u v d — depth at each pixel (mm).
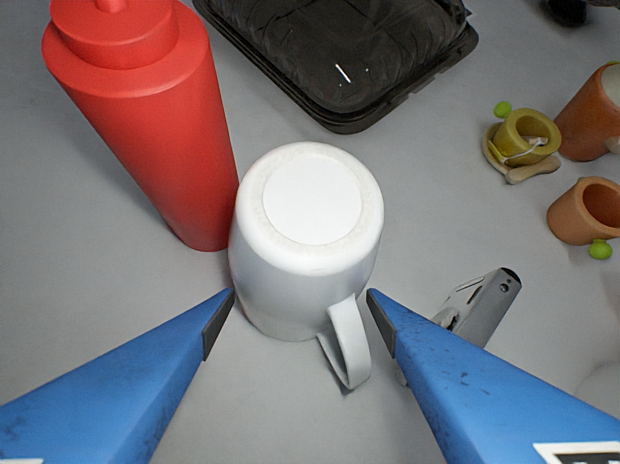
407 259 266
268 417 211
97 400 74
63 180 255
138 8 104
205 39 118
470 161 315
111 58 101
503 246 283
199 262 244
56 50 106
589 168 331
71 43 99
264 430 208
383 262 263
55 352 210
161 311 227
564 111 317
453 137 324
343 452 209
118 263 236
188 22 119
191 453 198
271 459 202
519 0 432
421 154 310
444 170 306
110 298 226
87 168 262
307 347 230
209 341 119
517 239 287
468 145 322
